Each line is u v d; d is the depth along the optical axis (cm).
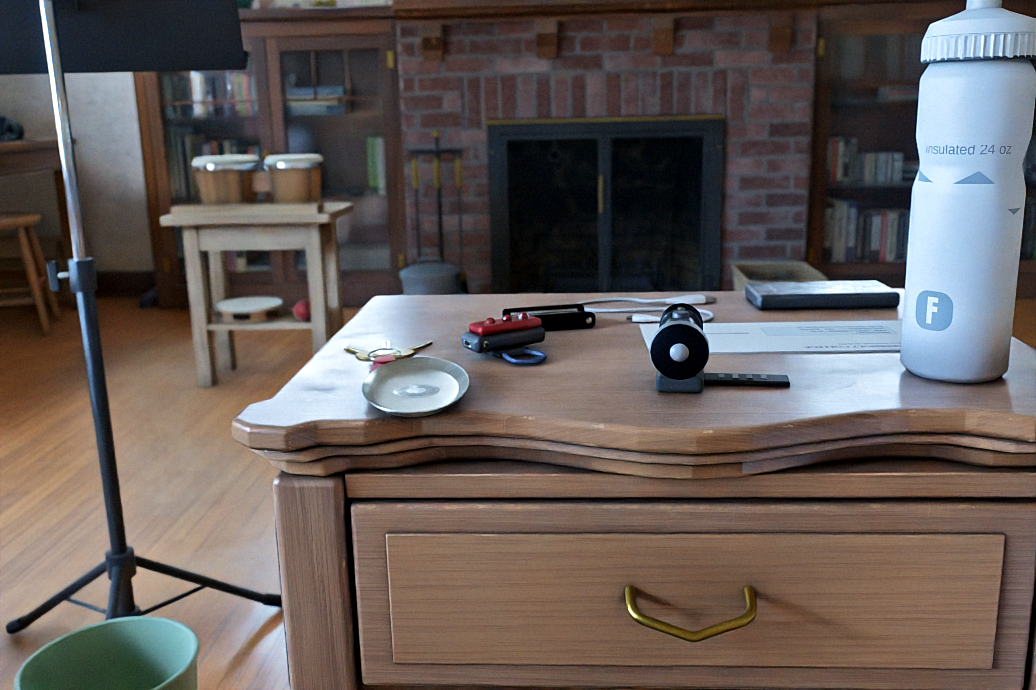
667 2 363.3
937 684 67.5
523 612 67.6
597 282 434.8
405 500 67.3
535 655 68.3
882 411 64.3
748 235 389.5
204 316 302.0
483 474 66.4
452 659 68.8
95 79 438.4
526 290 433.2
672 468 64.1
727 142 381.3
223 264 317.9
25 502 219.5
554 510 66.0
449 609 67.9
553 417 64.6
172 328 391.3
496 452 68.5
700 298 98.4
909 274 71.1
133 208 451.6
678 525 65.7
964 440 64.8
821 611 66.3
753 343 81.8
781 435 62.3
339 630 69.0
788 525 65.3
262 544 195.4
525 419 65.2
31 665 111.9
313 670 69.8
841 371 73.5
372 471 67.3
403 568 67.3
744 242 390.6
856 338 82.6
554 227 435.4
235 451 248.9
